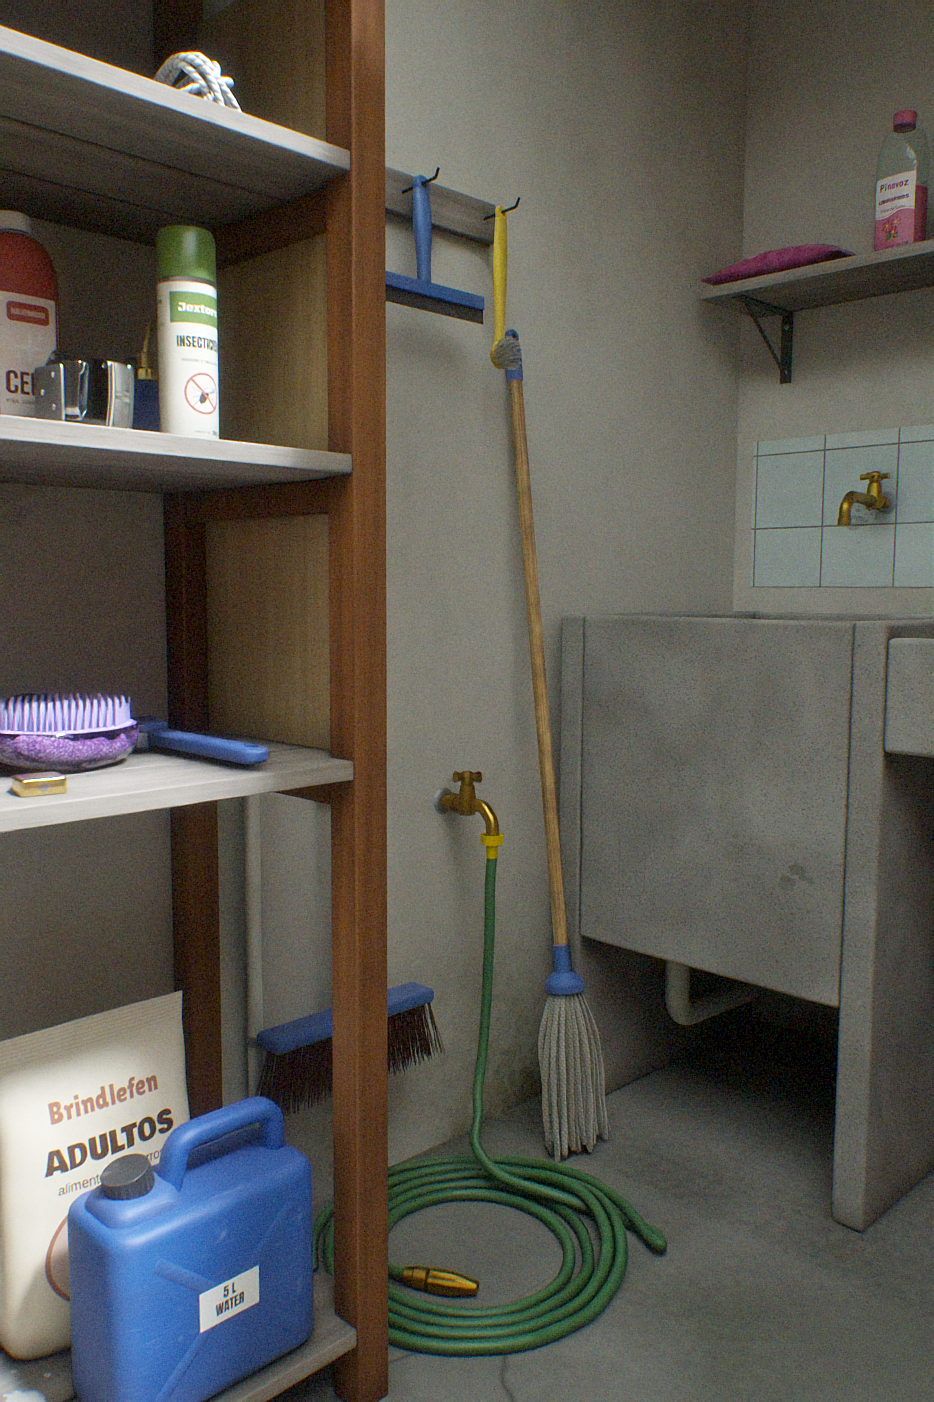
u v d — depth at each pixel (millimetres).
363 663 1182
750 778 1693
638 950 1864
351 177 1127
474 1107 1758
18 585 1303
